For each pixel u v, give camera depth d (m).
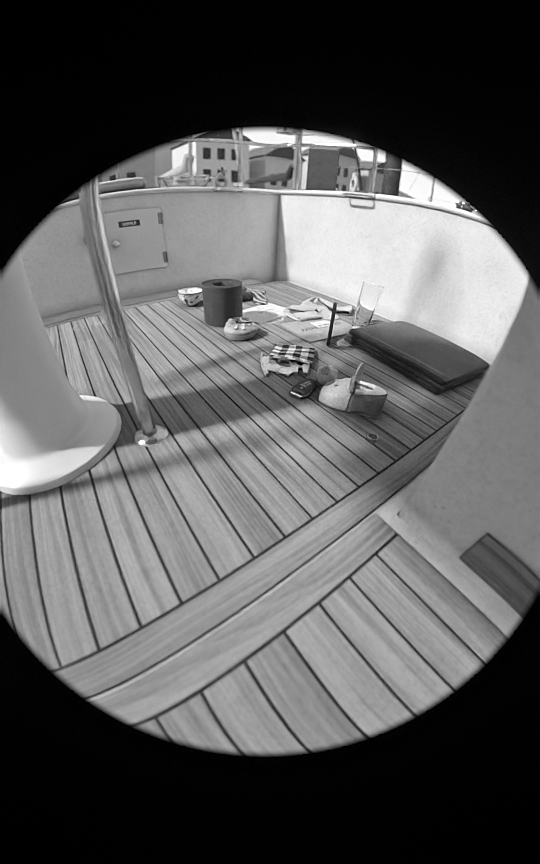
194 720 0.218
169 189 0.975
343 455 0.485
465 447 0.280
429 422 0.566
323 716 0.225
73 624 0.272
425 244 0.837
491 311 0.760
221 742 0.204
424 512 0.359
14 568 0.309
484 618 0.286
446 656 0.259
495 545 0.280
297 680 0.250
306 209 1.162
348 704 0.232
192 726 0.214
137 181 0.914
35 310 0.349
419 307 0.953
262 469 0.454
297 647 0.273
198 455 0.473
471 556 0.312
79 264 0.970
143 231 1.027
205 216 1.133
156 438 0.490
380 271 1.017
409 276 0.934
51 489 0.406
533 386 0.205
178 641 0.272
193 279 1.282
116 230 0.967
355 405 0.551
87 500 0.396
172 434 0.512
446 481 0.315
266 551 0.353
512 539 0.264
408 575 0.331
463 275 0.784
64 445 0.434
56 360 0.408
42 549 0.333
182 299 1.032
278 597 0.311
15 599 0.279
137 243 1.043
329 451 0.491
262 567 0.337
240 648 0.270
